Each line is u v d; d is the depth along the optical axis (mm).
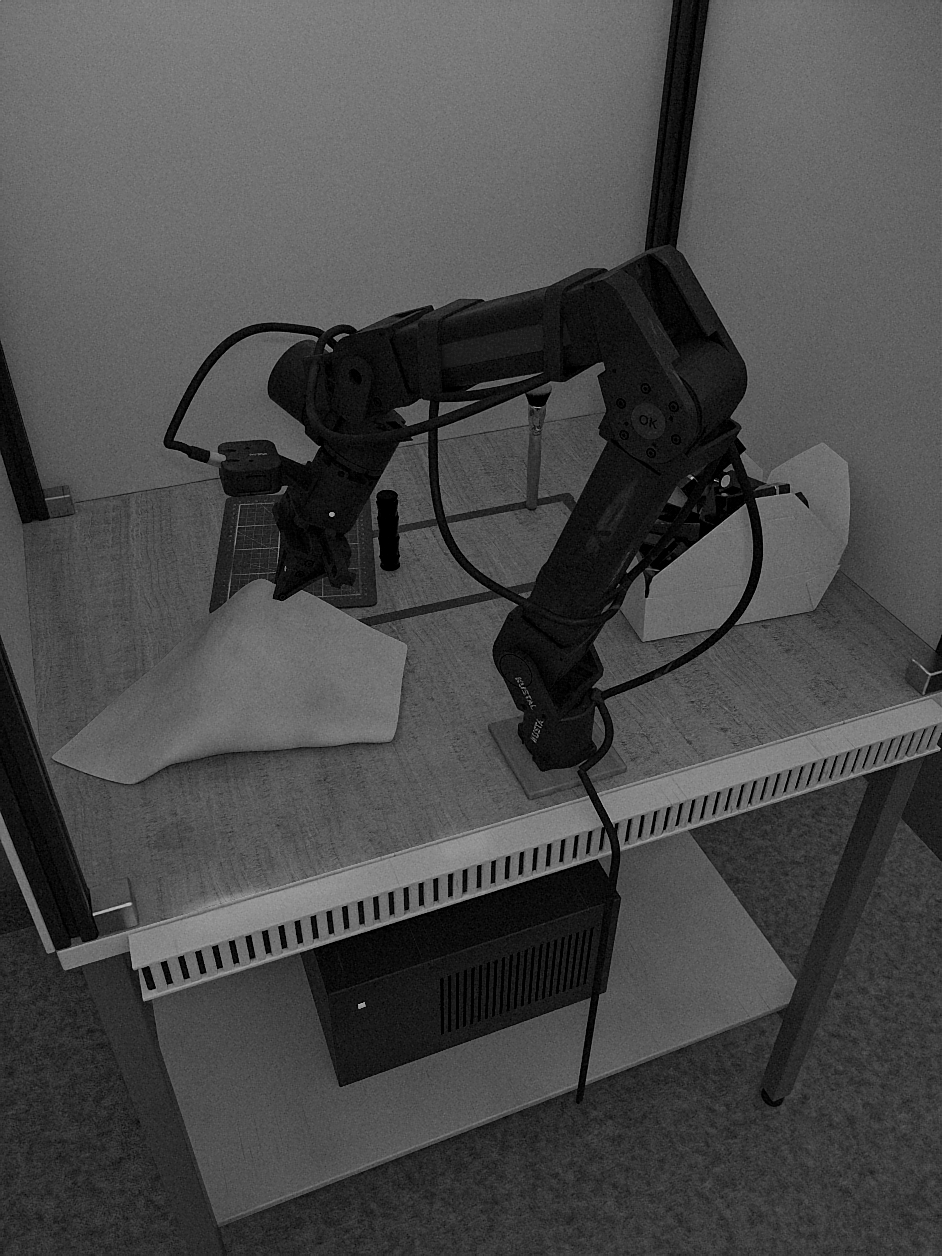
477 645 1027
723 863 1845
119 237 1085
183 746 869
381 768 890
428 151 1152
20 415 1144
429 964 1183
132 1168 1411
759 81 1091
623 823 857
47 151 1015
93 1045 1554
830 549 1011
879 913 1762
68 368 1144
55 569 1126
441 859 815
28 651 981
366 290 1219
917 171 919
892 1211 1377
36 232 1053
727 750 912
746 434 1251
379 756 901
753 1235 1352
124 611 1066
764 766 901
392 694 939
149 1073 883
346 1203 1378
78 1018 1589
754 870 1833
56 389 1152
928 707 965
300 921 776
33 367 1130
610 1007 1361
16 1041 1558
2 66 962
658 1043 1321
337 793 866
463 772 887
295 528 900
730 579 1000
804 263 1086
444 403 1347
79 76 989
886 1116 1481
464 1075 1284
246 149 1081
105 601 1080
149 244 1100
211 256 1131
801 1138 1454
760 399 1210
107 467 1228
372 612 1069
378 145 1128
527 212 1236
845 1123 1472
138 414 1204
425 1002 1227
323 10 1033
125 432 1211
